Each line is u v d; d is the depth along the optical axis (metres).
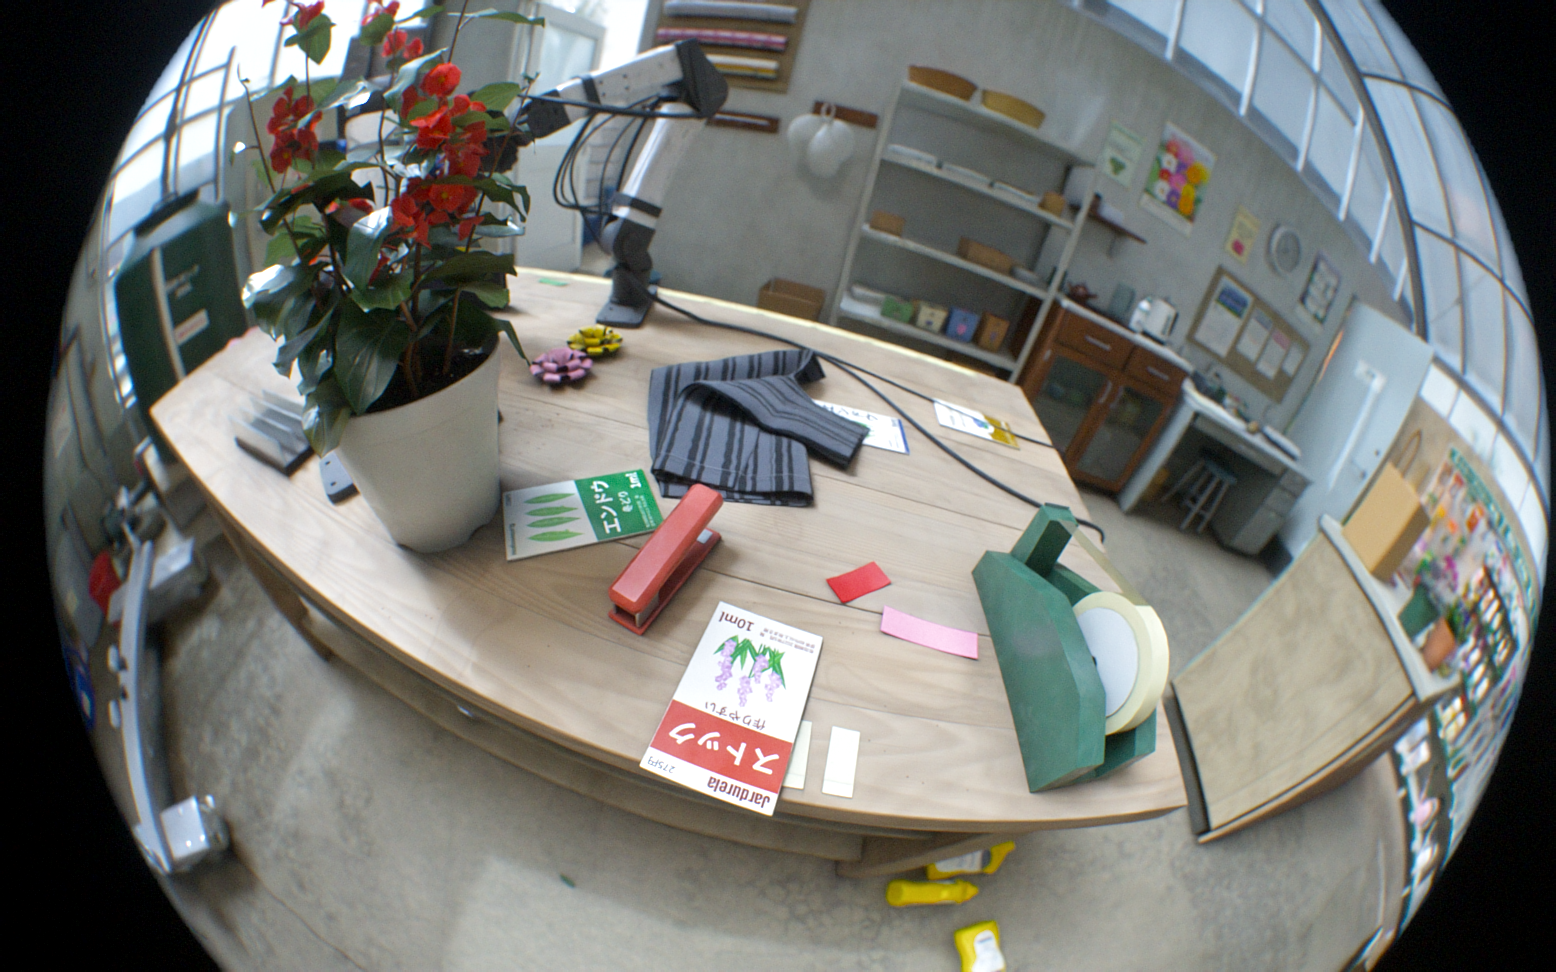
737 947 0.560
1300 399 1.869
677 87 0.498
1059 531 0.331
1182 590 1.673
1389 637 0.382
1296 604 0.725
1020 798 0.231
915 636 0.323
